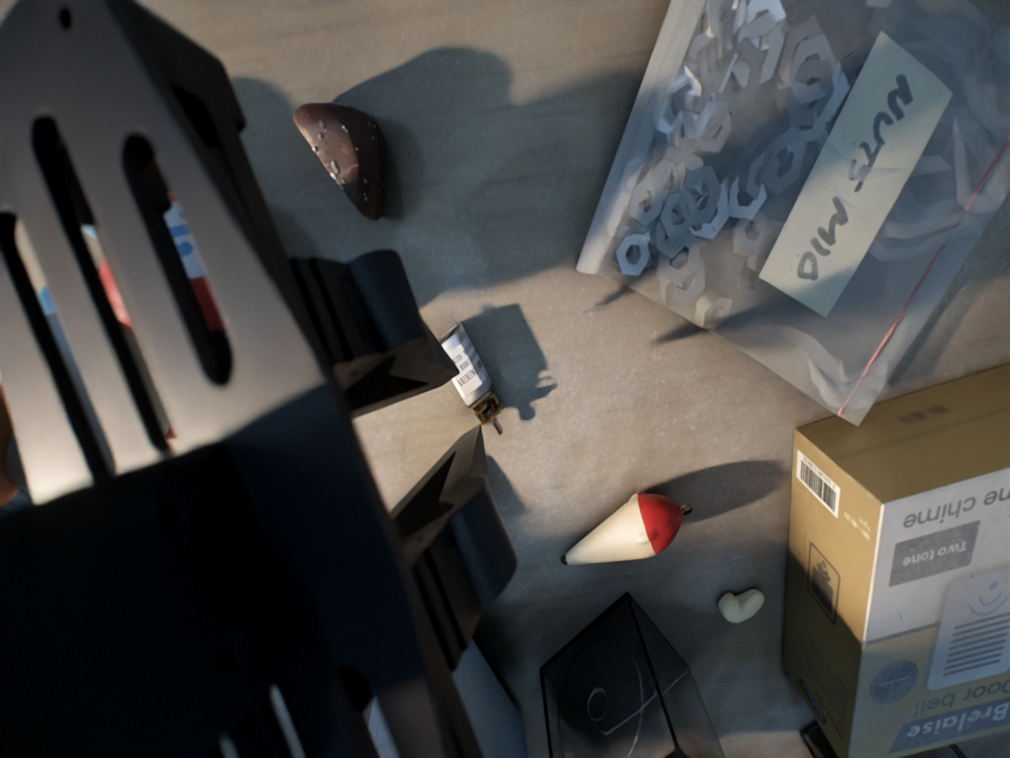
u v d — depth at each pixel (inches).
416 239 7.15
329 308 3.34
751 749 12.25
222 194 2.26
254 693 2.09
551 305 7.64
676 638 10.60
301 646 2.44
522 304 7.61
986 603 7.60
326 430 2.24
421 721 2.30
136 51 2.28
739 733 11.98
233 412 2.37
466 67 6.37
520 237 7.22
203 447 2.30
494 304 7.58
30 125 2.50
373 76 6.35
